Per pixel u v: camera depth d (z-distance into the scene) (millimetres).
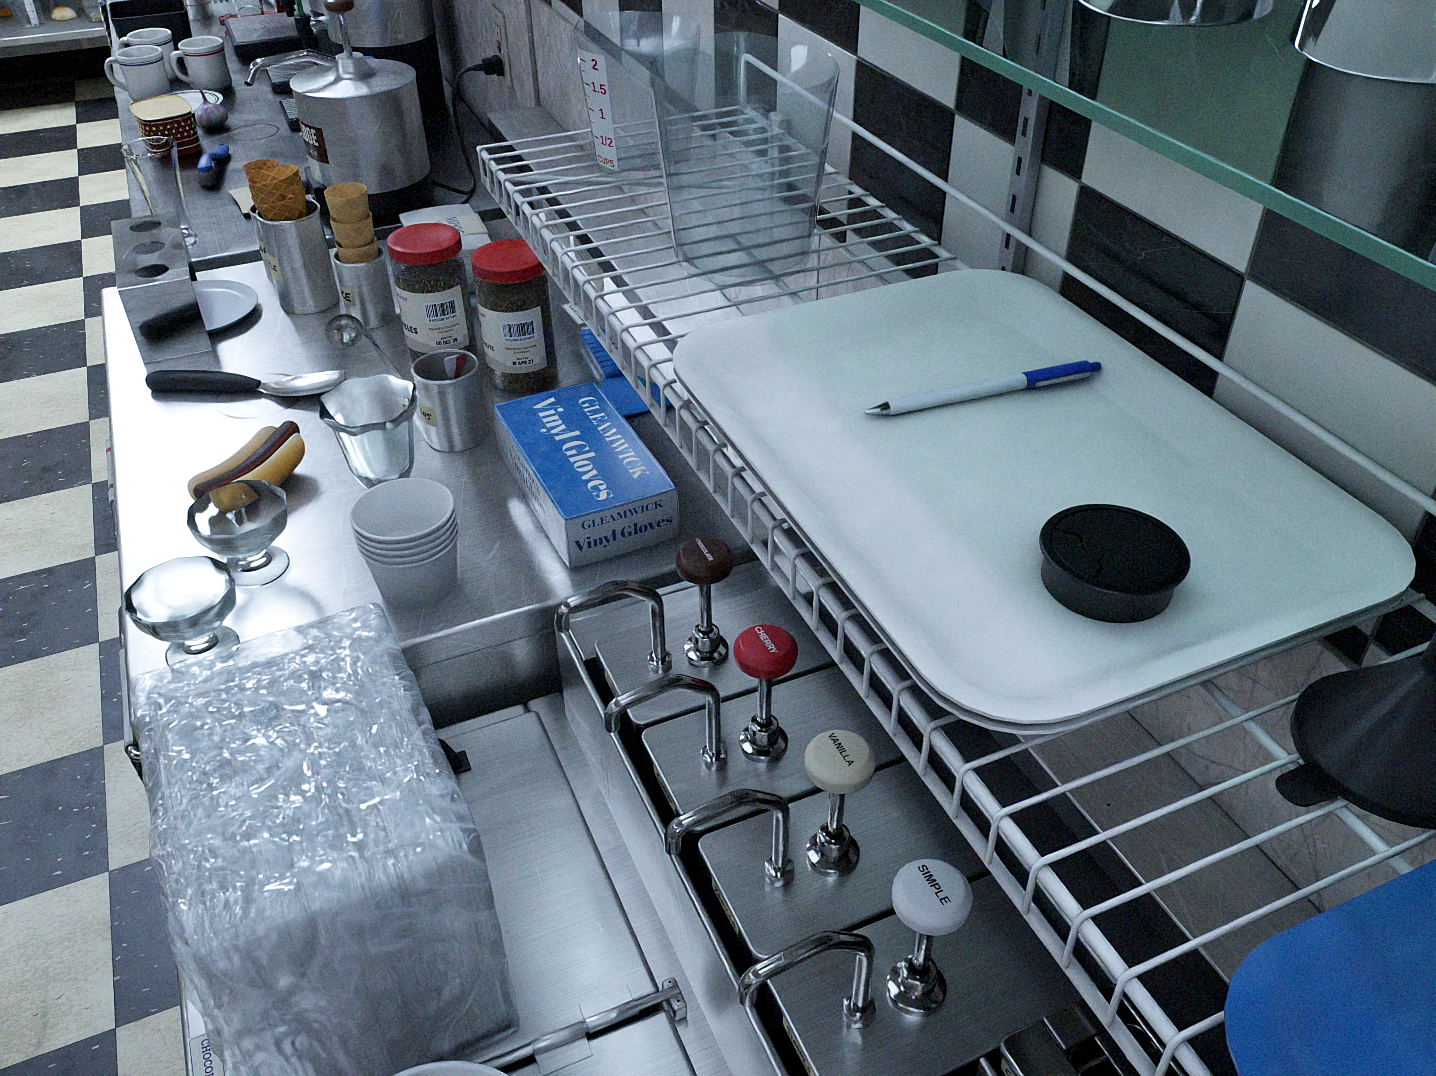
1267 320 626
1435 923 410
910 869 724
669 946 979
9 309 3573
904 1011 770
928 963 761
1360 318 573
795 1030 763
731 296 1298
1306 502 589
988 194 825
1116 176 703
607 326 798
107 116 4908
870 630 1048
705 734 961
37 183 4346
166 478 1331
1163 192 671
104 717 2266
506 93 1997
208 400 1460
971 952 806
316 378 1489
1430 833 455
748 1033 808
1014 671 510
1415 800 452
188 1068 900
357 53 1808
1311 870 695
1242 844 451
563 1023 908
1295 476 597
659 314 1282
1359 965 398
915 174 904
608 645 1044
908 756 528
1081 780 476
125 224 1619
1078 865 854
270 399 1462
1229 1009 378
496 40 1934
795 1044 769
